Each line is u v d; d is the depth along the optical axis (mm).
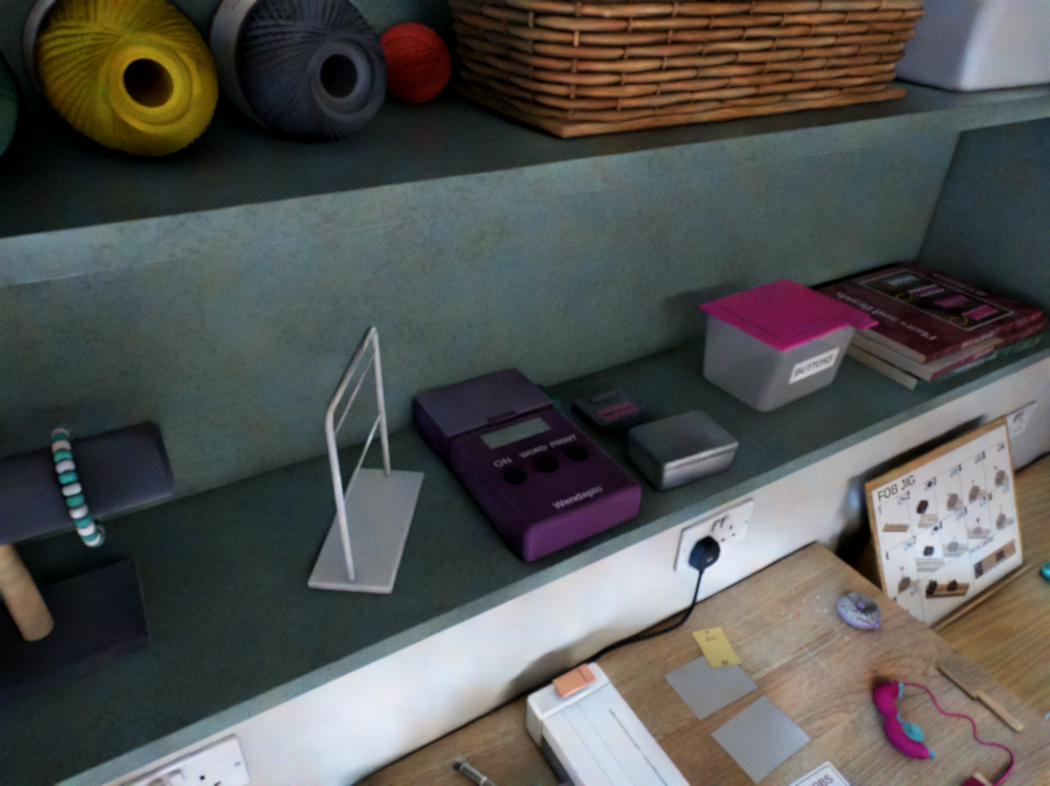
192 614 481
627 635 1119
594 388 736
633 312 750
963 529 1362
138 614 465
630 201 674
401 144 378
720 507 1075
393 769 935
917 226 957
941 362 751
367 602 494
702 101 462
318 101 333
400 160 352
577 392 729
